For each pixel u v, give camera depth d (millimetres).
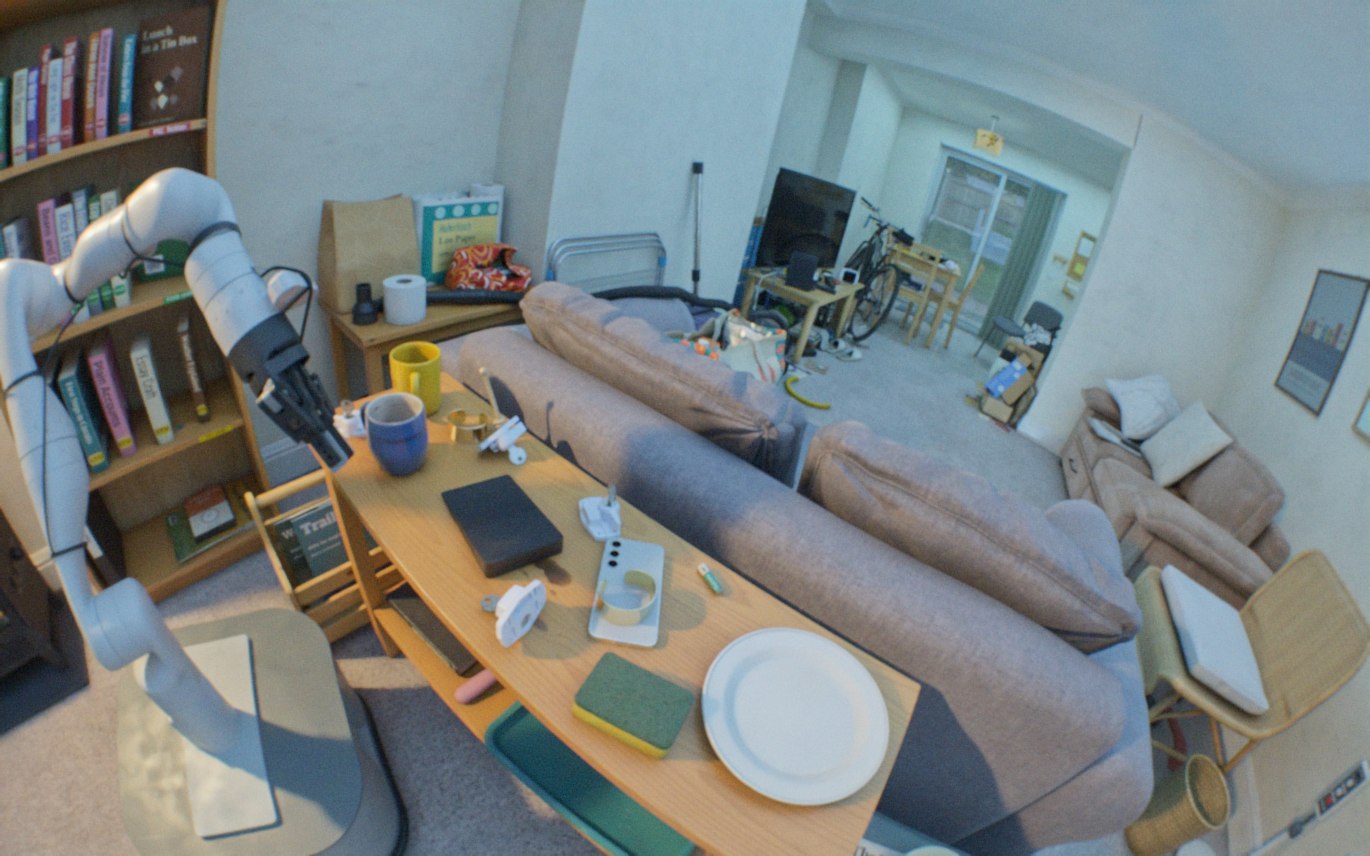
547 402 755
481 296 1287
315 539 880
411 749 801
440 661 814
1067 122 2126
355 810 469
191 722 382
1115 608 443
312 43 794
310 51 804
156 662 346
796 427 704
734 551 623
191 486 1007
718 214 2192
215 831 334
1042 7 1410
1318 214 885
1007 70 2159
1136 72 1416
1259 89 715
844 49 2723
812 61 3031
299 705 566
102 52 289
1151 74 1326
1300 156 784
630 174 1604
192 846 298
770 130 2194
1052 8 1365
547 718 389
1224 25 597
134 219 260
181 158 664
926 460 595
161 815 303
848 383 2927
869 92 3601
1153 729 986
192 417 844
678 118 1641
